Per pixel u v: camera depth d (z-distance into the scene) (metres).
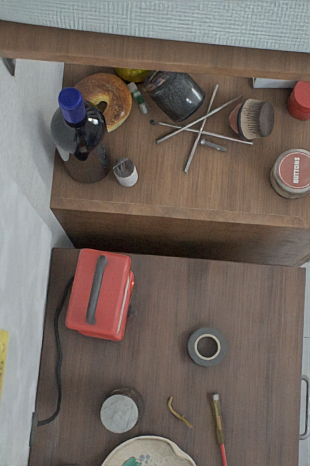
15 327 0.471
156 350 1.266
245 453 1.240
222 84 1.259
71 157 1.074
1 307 0.423
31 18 0.619
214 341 1.269
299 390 1.257
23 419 0.533
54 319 1.268
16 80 0.893
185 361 1.263
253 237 1.340
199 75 1.261
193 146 1.233
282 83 1.234
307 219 1.223
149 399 1.253
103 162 1.141
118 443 1.241
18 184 0.953
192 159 1.238
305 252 1.454
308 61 0.633
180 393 1.255
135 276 1.286
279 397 1.255
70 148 1.038
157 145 1.241
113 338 1.197
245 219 1.222
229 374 1.260
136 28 0.606
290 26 0.597
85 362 1.262
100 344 1.267
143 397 1.253
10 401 0.477
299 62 0.633
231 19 0.597
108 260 1.043
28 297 0.509
